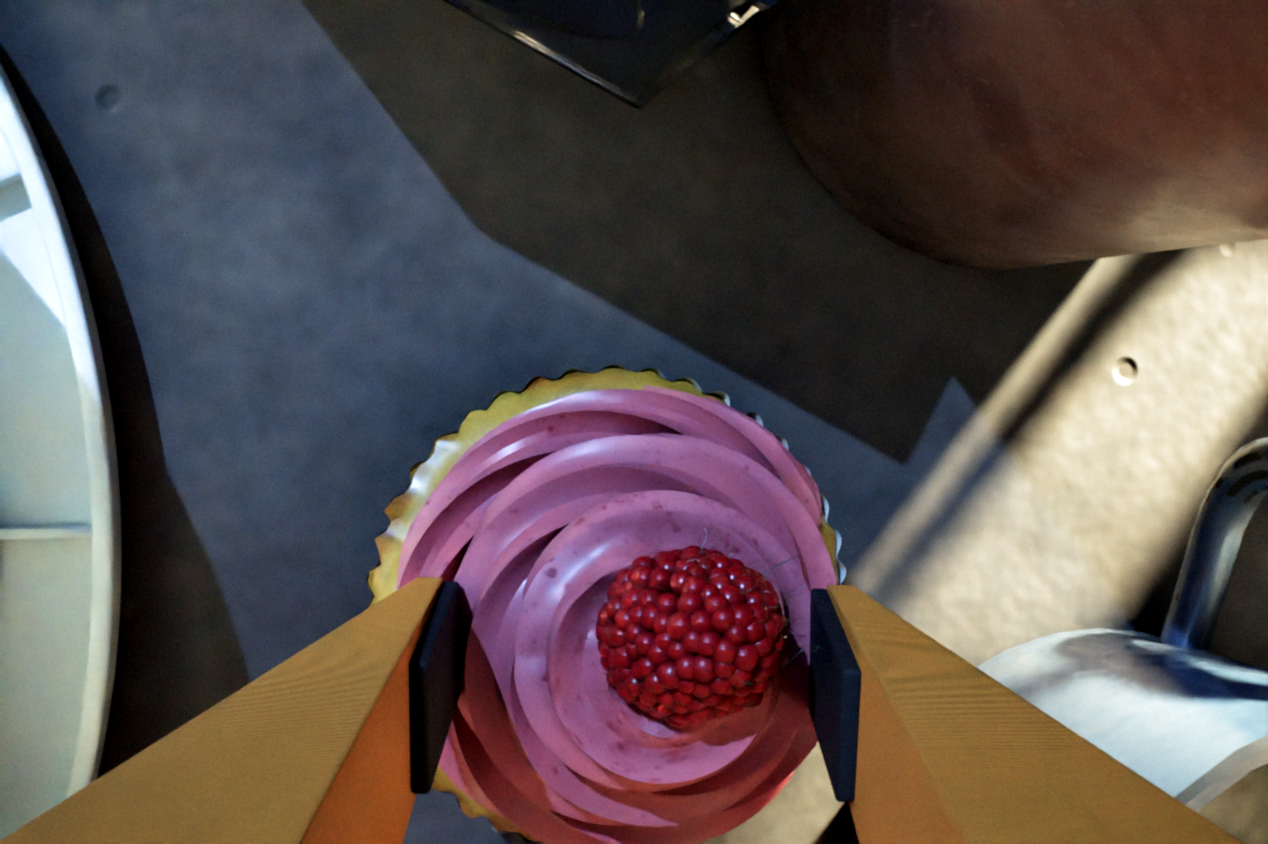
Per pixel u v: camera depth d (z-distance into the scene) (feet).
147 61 0.766
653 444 0.673
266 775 0.410
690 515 0.632
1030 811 0.396
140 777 0.403
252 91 0.776
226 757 0.422
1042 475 0.863
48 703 0.759
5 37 0.752
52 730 0.760
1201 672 0.732
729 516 0.651
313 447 0.790
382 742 0.493
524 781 0.655
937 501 0.852
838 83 0.722
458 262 0.799
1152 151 0.528
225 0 0.771
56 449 0.755
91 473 0.726
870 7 0.655
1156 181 0.551
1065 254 0.728
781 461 0.721
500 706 0.647
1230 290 0.880
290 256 0.783
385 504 0.798
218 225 0.776
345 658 0.526
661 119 0.815
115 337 0.769
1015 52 0.553
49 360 0.753
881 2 0.642
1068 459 0.865
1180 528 0.880
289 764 0.419
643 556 0.605
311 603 0.793
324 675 0.505
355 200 0.788
